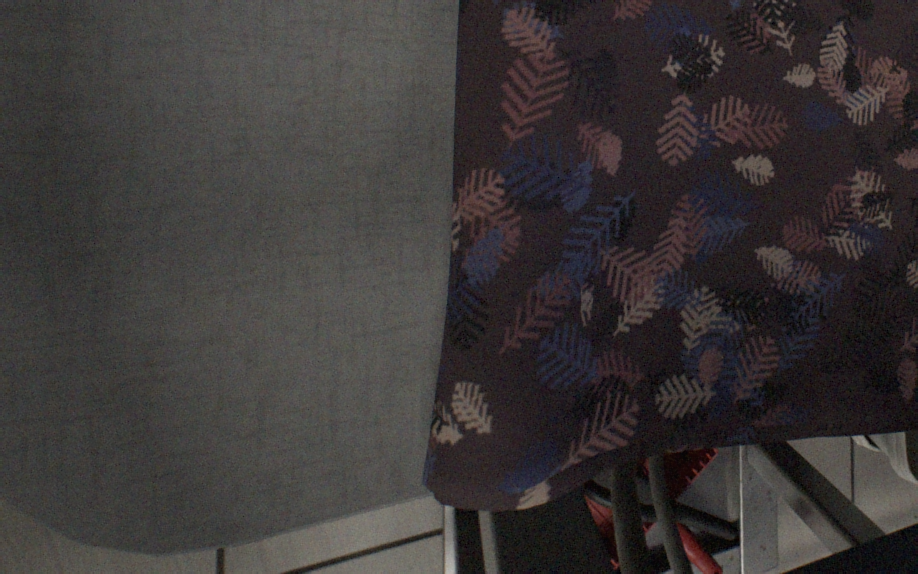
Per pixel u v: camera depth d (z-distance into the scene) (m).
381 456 0.156
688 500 0.859
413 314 0.160
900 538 0.253
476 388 0.145
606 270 0.168
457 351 0.148
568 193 0.157
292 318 0.149
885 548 0.248
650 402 0.177
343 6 0.154
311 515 0.150
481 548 0.648
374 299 0.156
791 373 0.195
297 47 0.150
